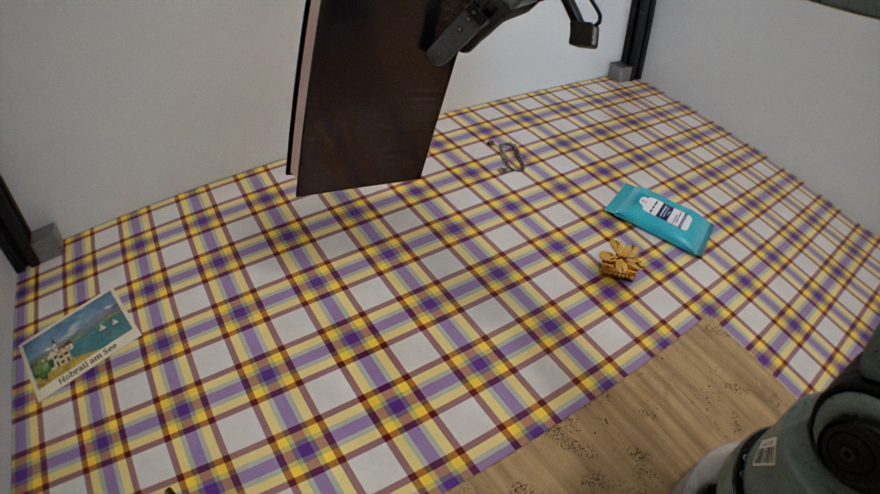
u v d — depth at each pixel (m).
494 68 0.901
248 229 0.659
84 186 0.614
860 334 0.540
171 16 0.554
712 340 0.528
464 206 0.705
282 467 0.425
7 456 0.388
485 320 0.559
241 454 0.431
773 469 0.267
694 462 0.420
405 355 0.523
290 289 0.584
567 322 0.559
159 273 0.594
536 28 0.892
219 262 0.612
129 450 0.419
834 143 0.728
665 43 0.987
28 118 0.514
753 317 0.566
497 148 0.820
